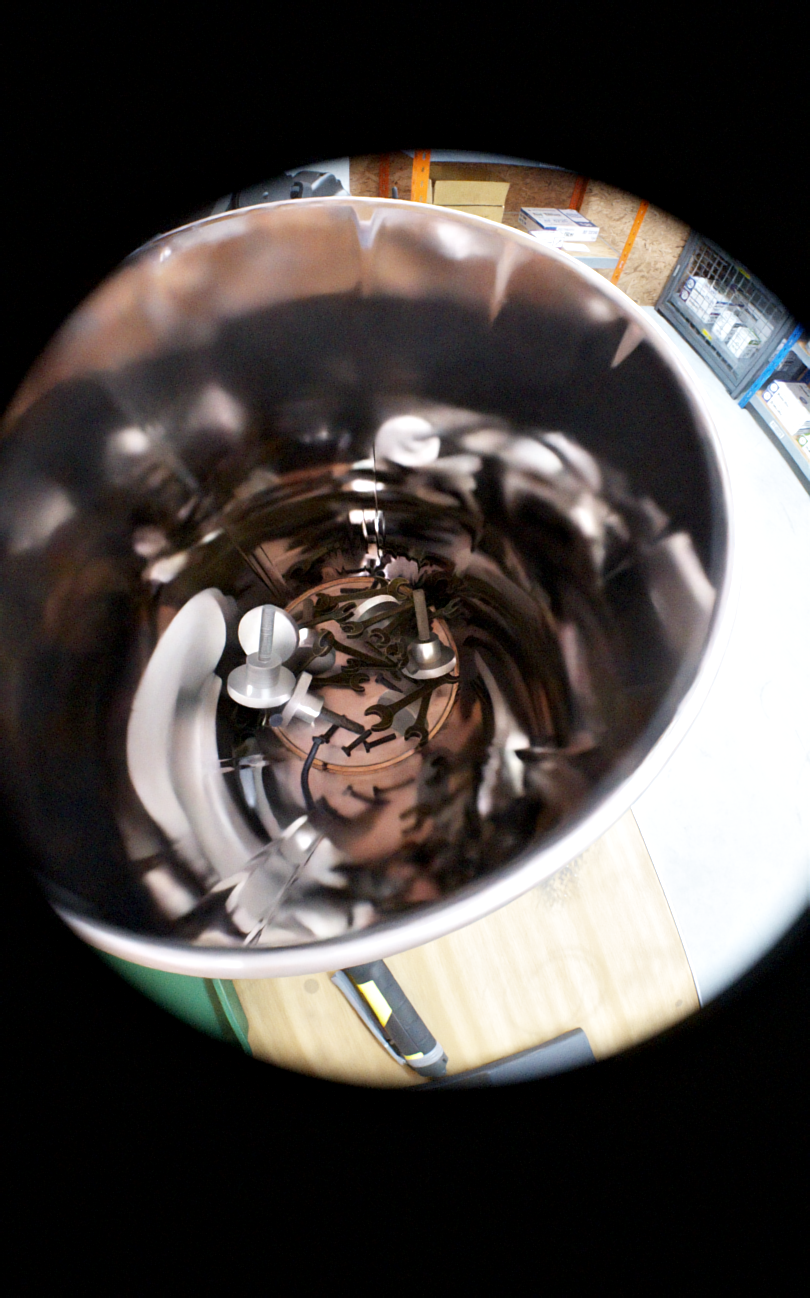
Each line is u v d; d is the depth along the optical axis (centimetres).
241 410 22.6
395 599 36.9
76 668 16.0
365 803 19.2
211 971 5.7
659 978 31.5
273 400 23.0
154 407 19.1
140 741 17.0
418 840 10.8
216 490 25.5
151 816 12.2
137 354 16.8
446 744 27.3
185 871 9.4
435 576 36.9
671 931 33.1
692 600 10.1
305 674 33.9
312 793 22.8
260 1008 28.8
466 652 36.6
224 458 24.3
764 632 147.0
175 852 10.4
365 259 16.9
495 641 29.0
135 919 6.6
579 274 13.6
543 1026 29.7
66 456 16.1
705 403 11.2
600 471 16.5
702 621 9.2
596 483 16.9
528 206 152.1
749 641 145.1
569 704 13.5
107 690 17.4
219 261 15.7
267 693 29.9
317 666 36.6
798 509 172.0
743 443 183.6
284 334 19.8
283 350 20.6
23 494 14.4
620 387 14.4
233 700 31.3
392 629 34.3
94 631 18.2
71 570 17.3
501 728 18.7
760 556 159.7
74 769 11.9
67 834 8.7
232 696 29.4
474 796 12.6
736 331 178.1
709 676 8.1
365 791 23.1
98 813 10.6
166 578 24.5
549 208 146.0
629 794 7.2
